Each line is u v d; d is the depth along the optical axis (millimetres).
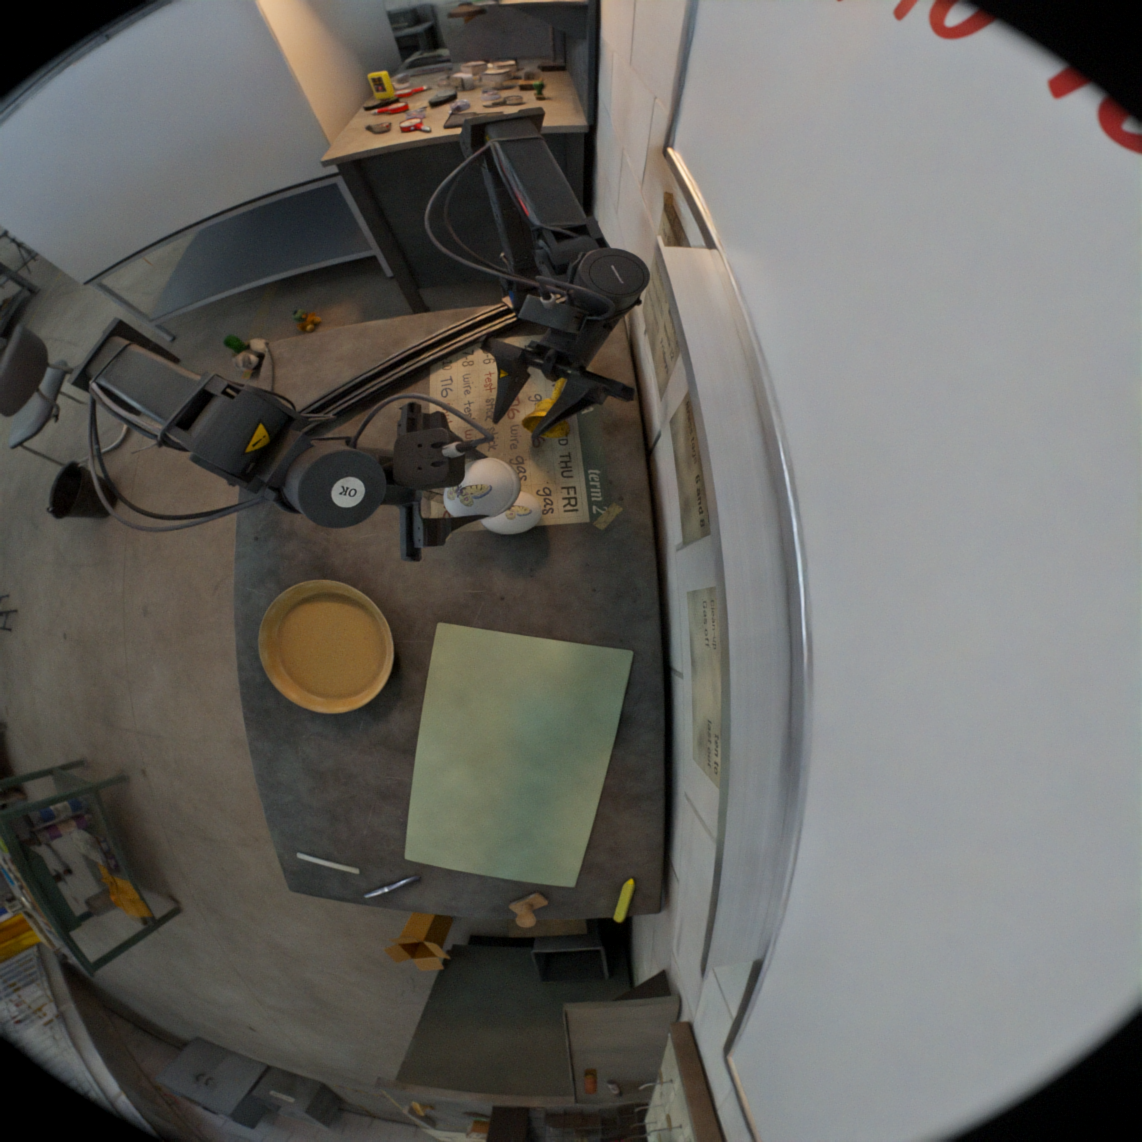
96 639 1474
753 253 230
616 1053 413
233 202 902
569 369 421
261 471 286
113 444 1549
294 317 1495
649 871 631
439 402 283
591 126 751
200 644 1458
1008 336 81
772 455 265
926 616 144
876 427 164
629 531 695
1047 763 75
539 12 277
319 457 260
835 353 181
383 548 702
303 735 672
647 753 657
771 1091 102
